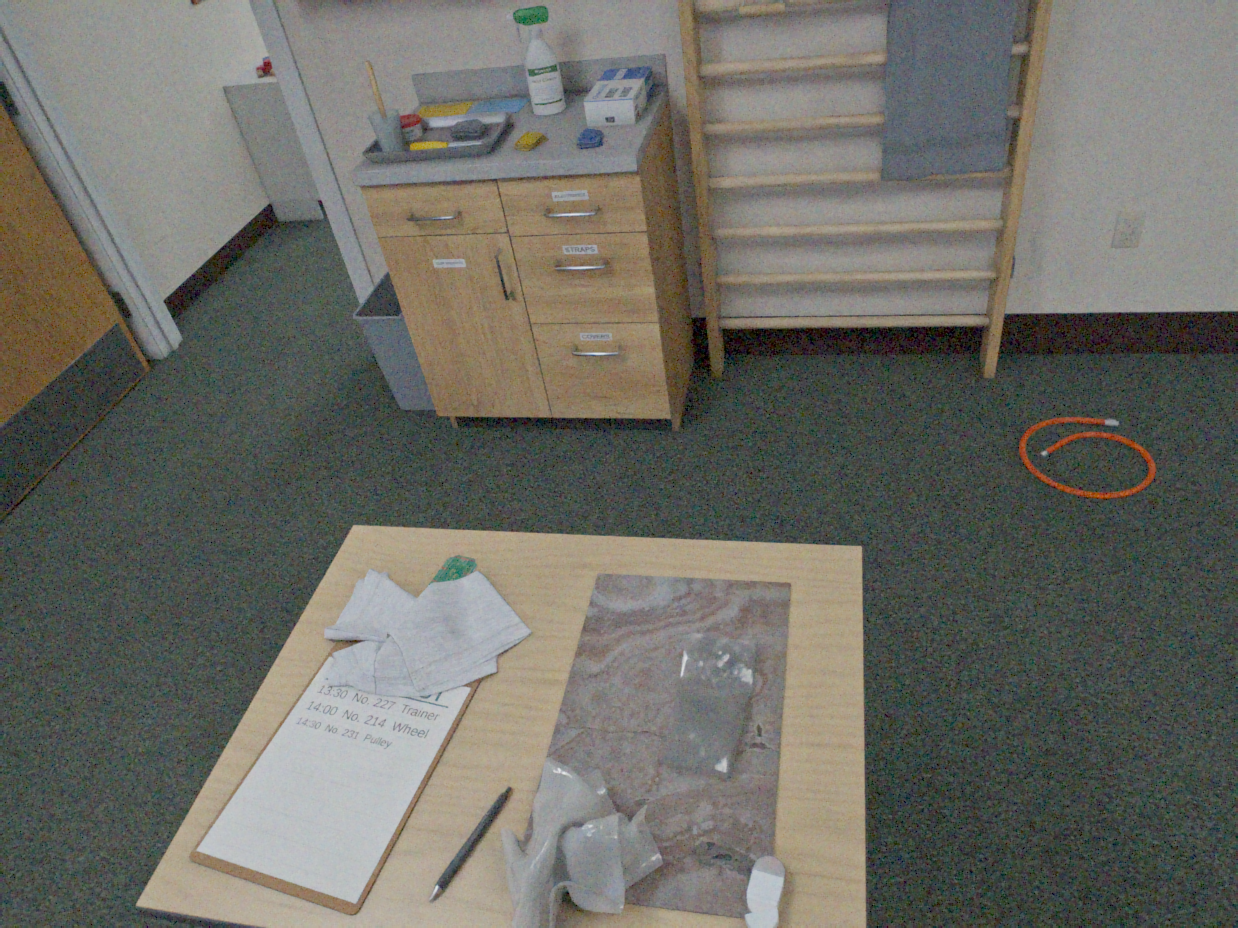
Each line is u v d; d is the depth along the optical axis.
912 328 2.776
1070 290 2.606
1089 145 2.332
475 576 1.263
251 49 4.128
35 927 1.735
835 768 0.983
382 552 1.344
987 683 1.895
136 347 3.300
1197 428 2.412
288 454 2.854
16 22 2.777
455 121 2.355
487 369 2.578
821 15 2.244
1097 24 2.145
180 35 3.674
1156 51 2.159
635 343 2.425
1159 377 2.598
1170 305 2.580
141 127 3.480
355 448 2.833
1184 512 2.189
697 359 2.973
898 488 2.384
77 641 2.329
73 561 2.581
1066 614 2.004
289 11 2.477
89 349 3.086
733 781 0.984
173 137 3.652
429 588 1.224
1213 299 2.544
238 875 0.969
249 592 2.391
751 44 2.320
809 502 2.387
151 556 2.555
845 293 2.746
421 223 2.298
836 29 2.260
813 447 2.556
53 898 1.778
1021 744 1.778
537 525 2.452
